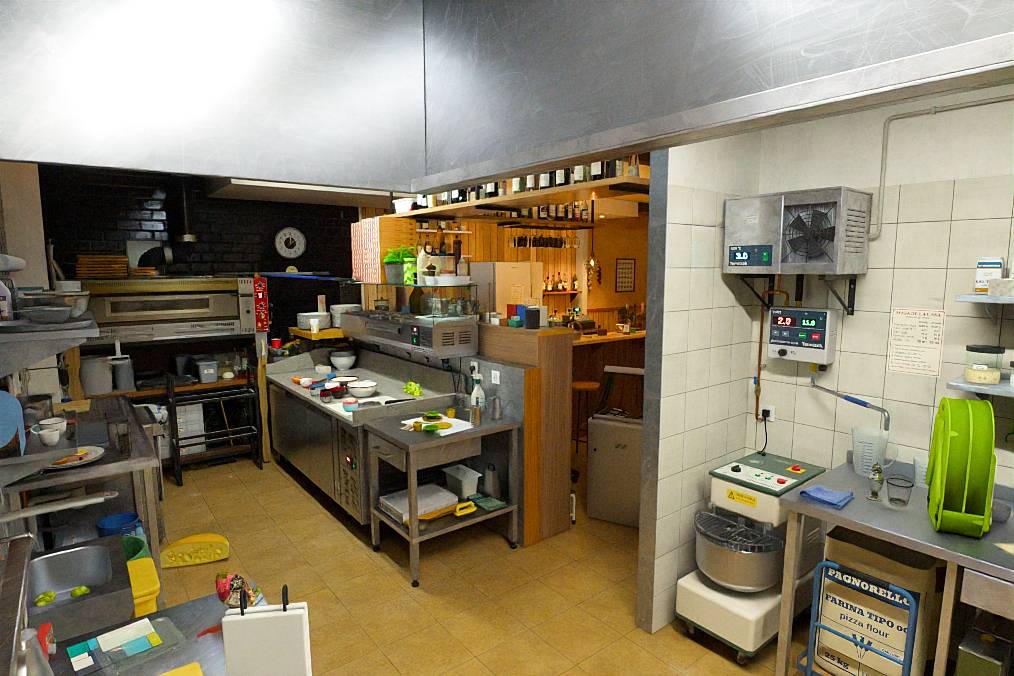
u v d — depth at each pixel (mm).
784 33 564
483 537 3822
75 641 1379
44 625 1338
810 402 2870
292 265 6209
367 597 3118
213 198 5655
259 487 4690
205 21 868
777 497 2534
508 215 7820
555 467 3781
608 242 9334
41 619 1528
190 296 4739
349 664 2582
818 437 2851
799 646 2686
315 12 969
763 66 584
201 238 5625
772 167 2924
